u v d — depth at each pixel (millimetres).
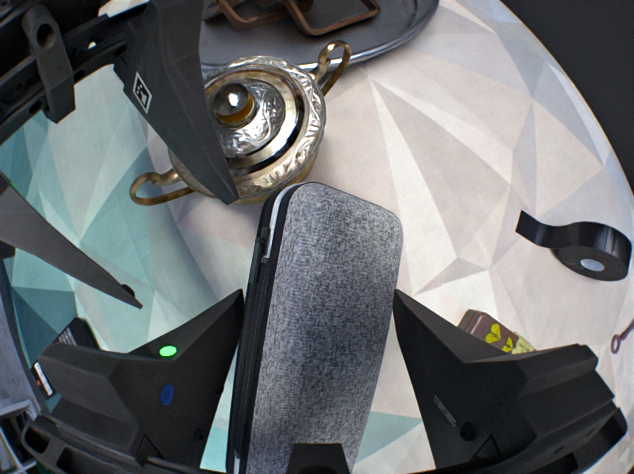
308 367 100
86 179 271
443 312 238
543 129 253
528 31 272
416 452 221
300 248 102
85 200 268
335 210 106
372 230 117
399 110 262
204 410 83
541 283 235
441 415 75
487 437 51
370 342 118
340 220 108
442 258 243
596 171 244
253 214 256
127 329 248
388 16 276
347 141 260
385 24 275
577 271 225
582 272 219
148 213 261
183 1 69
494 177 250
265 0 227
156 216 260
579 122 253
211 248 254
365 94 265
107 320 250
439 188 251
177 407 67
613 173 242
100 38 74
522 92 260
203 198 260
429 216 248
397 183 253
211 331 90
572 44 219
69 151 279
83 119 283
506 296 236
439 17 277
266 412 96
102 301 253
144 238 258
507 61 266
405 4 279
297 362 98
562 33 223
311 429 101
